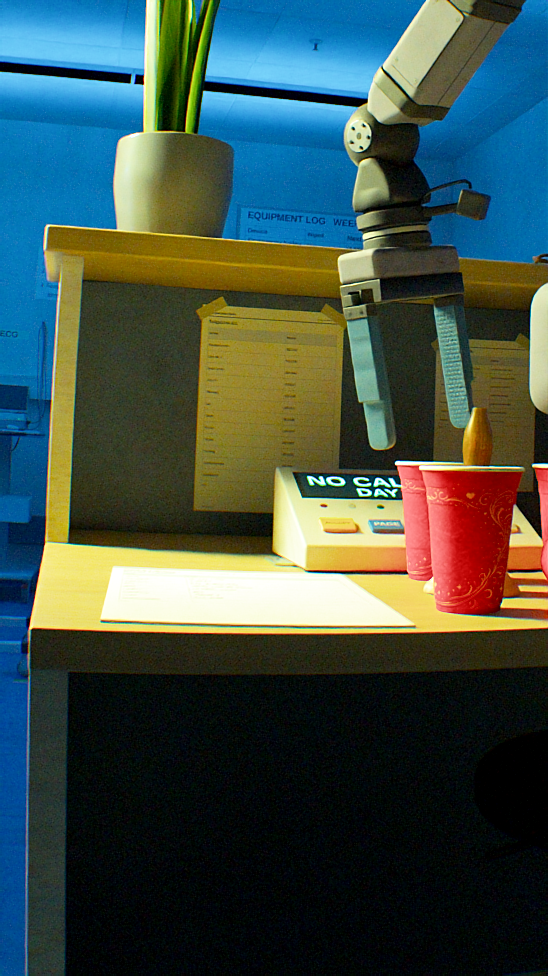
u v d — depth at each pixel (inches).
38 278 239.14
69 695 52.39
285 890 53.51
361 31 186.17
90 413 55.08
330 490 45.91
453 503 31.92
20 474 231.38
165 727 53.41
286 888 53.54
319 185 260.40
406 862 55.47
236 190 254.79
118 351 55.98
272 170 257.88
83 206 244.54
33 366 235.94
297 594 34.18
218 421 56.79
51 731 26.16
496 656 28.85
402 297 39.80
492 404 61.00
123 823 51.95
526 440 61.21
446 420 60.13
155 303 56.90
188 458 56.07
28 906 25.19
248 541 52.90
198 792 53.26
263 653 27.22
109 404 55.42
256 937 52.65
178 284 56.55
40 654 25.71
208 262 49.53
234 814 53.54
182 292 57.38
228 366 57.39
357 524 43.34
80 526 54.00
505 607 33.12
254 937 52.63
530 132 224.95
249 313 58.14
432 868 55.78
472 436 37.14
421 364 60.28
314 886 53.95
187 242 49.37
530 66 200.37
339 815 54.98
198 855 52.66
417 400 59.90
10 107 233.21
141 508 55.00
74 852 51.02
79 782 51.74
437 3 38.61
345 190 261.94
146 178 52.13
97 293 56.15
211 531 55.77
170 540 51.14
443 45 38.51
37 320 237.77
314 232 257.59
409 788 56.23
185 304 57.32
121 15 180.56
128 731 52.87
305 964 53.05
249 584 36.07
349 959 53.71
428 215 40.74
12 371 234.49
